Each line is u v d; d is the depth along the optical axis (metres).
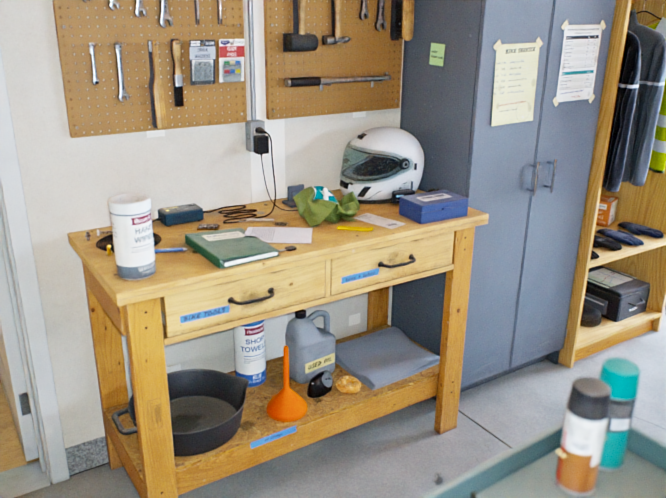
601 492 1.143
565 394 2.858
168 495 1.955
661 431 2.614
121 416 2.239
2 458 2.426
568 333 3.035
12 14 1.814
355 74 2.478
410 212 2.222
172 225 2.151
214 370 2.324
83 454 2.345
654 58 2.668
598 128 2.707
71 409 2.264
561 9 2.374
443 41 2.369
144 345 1.761
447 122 2.428
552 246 2.772
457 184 2.444
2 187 1.919
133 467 2.017
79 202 2.067
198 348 2.468
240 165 2.332
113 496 2.244
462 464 2.416
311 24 2.289
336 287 2.062
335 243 2.002
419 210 2.176
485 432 2.599
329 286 2.047
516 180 2.523
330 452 2.474
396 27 2.455
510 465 1.169
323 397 2.357
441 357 2.483
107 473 2.353
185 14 2.044
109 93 1.993
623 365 1.156
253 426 2.192
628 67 2.584
